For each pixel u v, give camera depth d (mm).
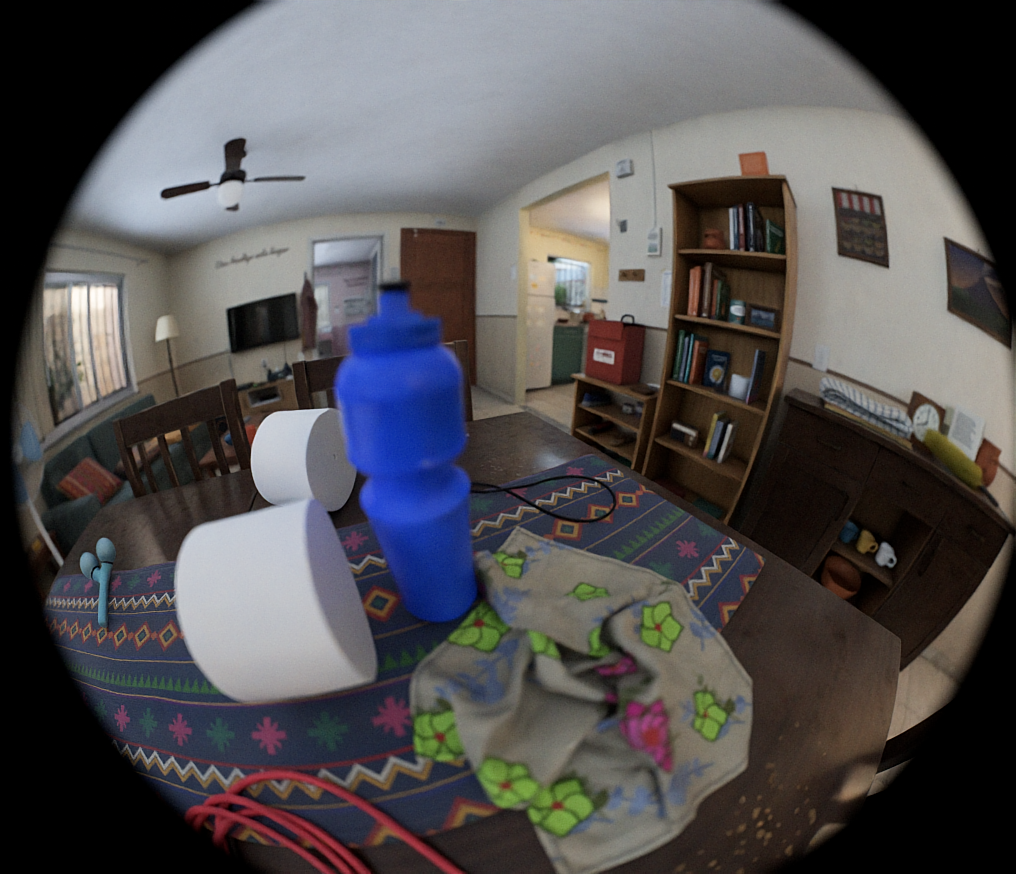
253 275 1913
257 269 1914
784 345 740
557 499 372
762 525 833
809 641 130
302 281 2288
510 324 2891
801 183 480
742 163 592
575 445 529
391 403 120
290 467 254
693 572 244
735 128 566
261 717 81
